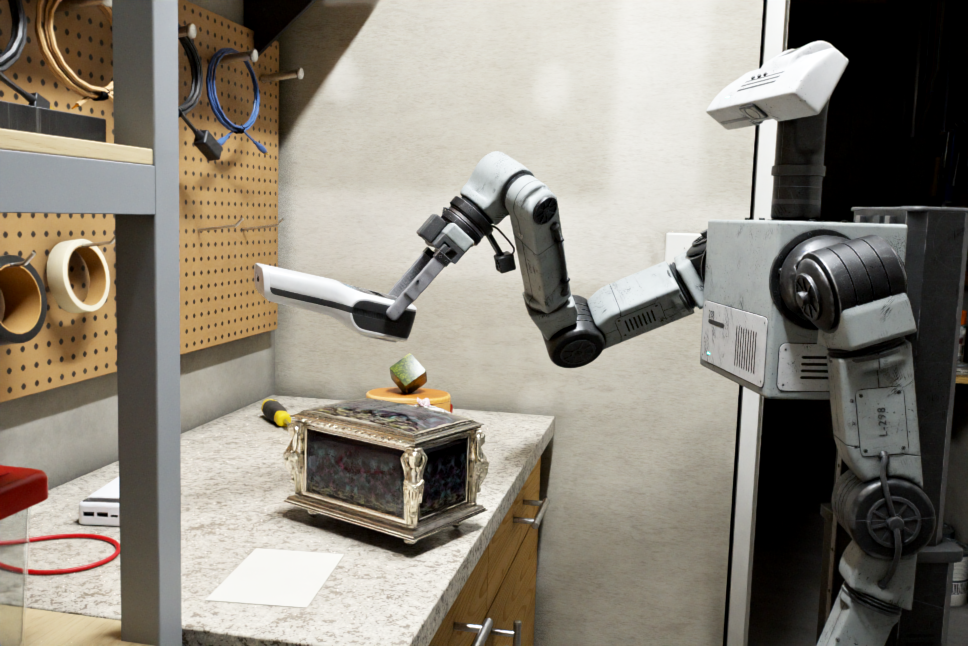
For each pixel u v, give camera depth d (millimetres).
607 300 1396
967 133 3422
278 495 1220
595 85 1701
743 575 1738
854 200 5349
